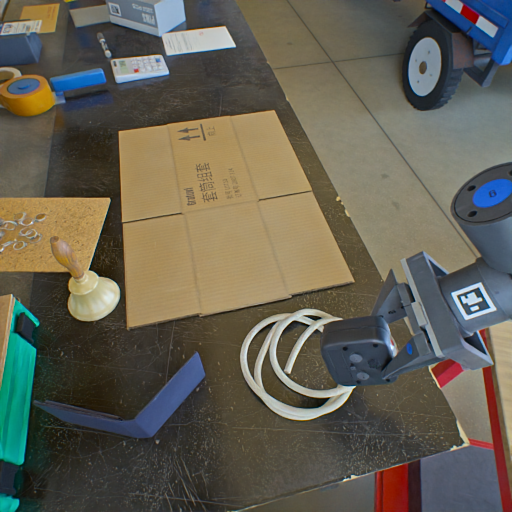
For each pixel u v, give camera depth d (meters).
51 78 0.950
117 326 0.590
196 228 0.702
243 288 0.623
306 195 0.754
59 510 0.447
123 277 0.645
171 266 0.650
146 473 0.470
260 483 0.463
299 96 2.436
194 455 0.482
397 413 0.513
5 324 0.513
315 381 0.539
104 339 0.577
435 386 0.534
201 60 1.100
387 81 2.548
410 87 2.337
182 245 0.678
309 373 0.546
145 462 0.477
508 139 2.166
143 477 0.467
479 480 0.936
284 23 3.092
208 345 0.571
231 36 1.193
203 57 1.110
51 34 1.200
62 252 0.500
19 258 0.665
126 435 0.493
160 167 0.805
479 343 0.351
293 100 2.408
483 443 1.092
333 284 0.628
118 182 0.787
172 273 0.641
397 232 1.746
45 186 0.780
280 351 0.566
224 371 0.547
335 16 3.175
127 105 0.959
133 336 0.580
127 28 1.227
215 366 0.552
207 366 0.552
